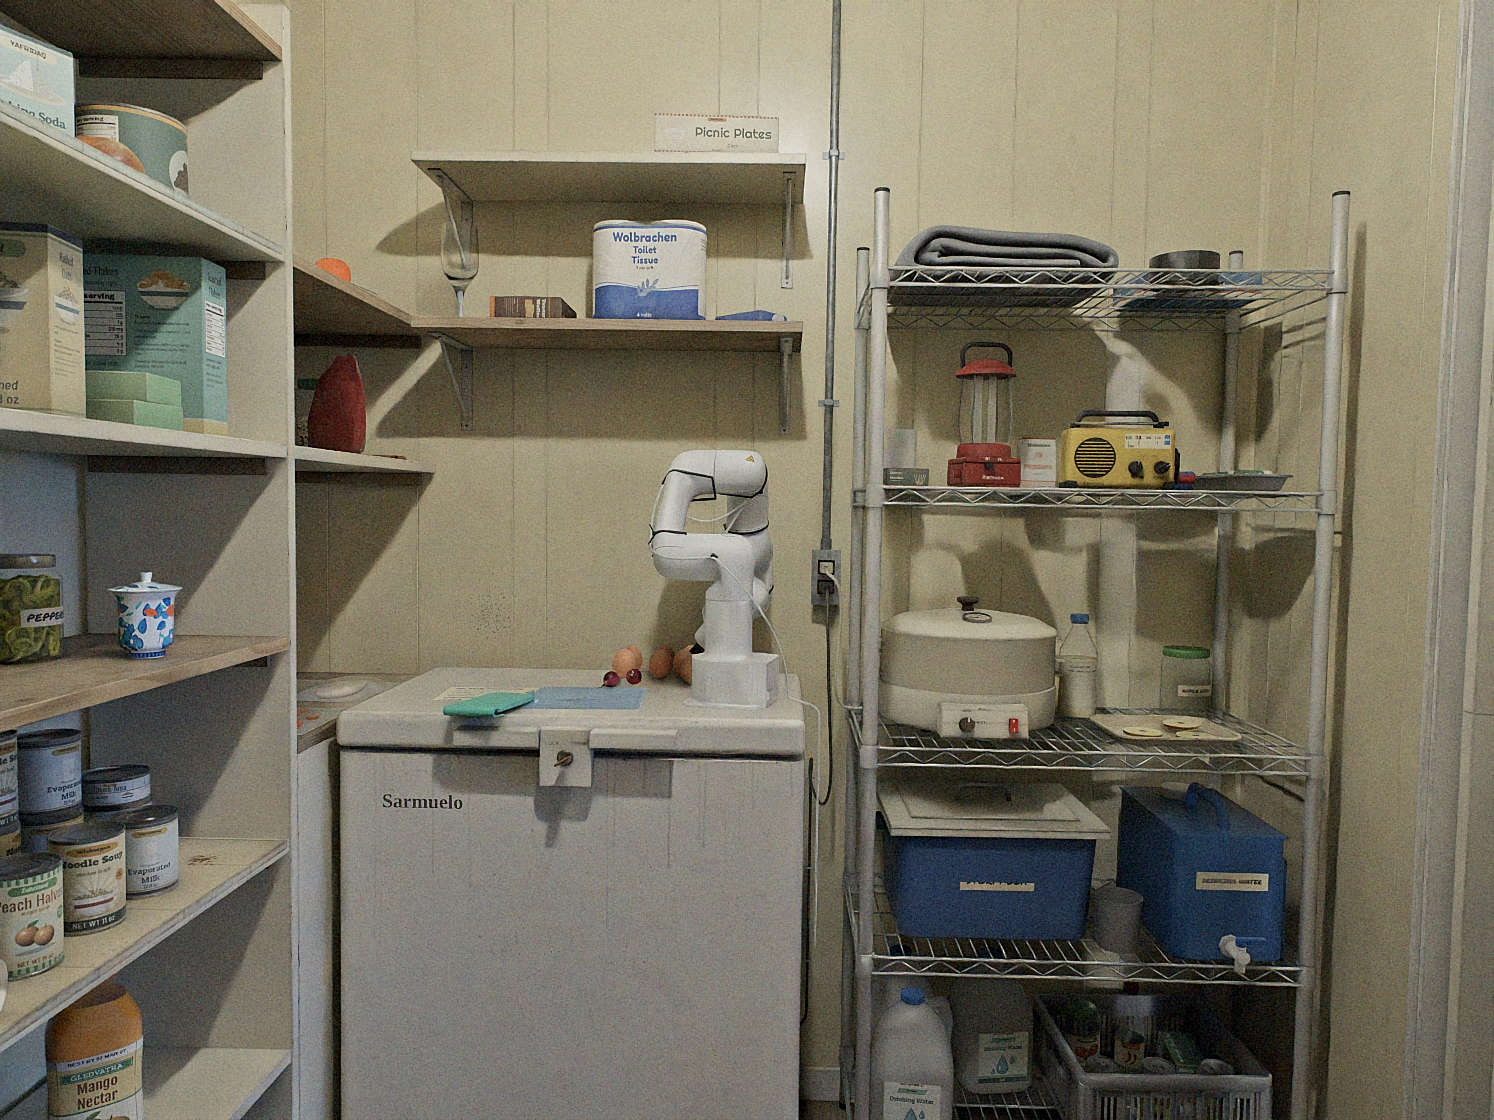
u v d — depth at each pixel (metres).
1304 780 1.845
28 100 1.054
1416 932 1.505
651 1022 1.588
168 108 1.434
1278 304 1.972
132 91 1.434
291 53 2.057
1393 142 1.611
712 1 2.033
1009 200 2.041
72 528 1.463
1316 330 1.831
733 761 1.563
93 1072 1.193
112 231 1.292
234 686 1.476
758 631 2.098
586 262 2.066
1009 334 2.055
